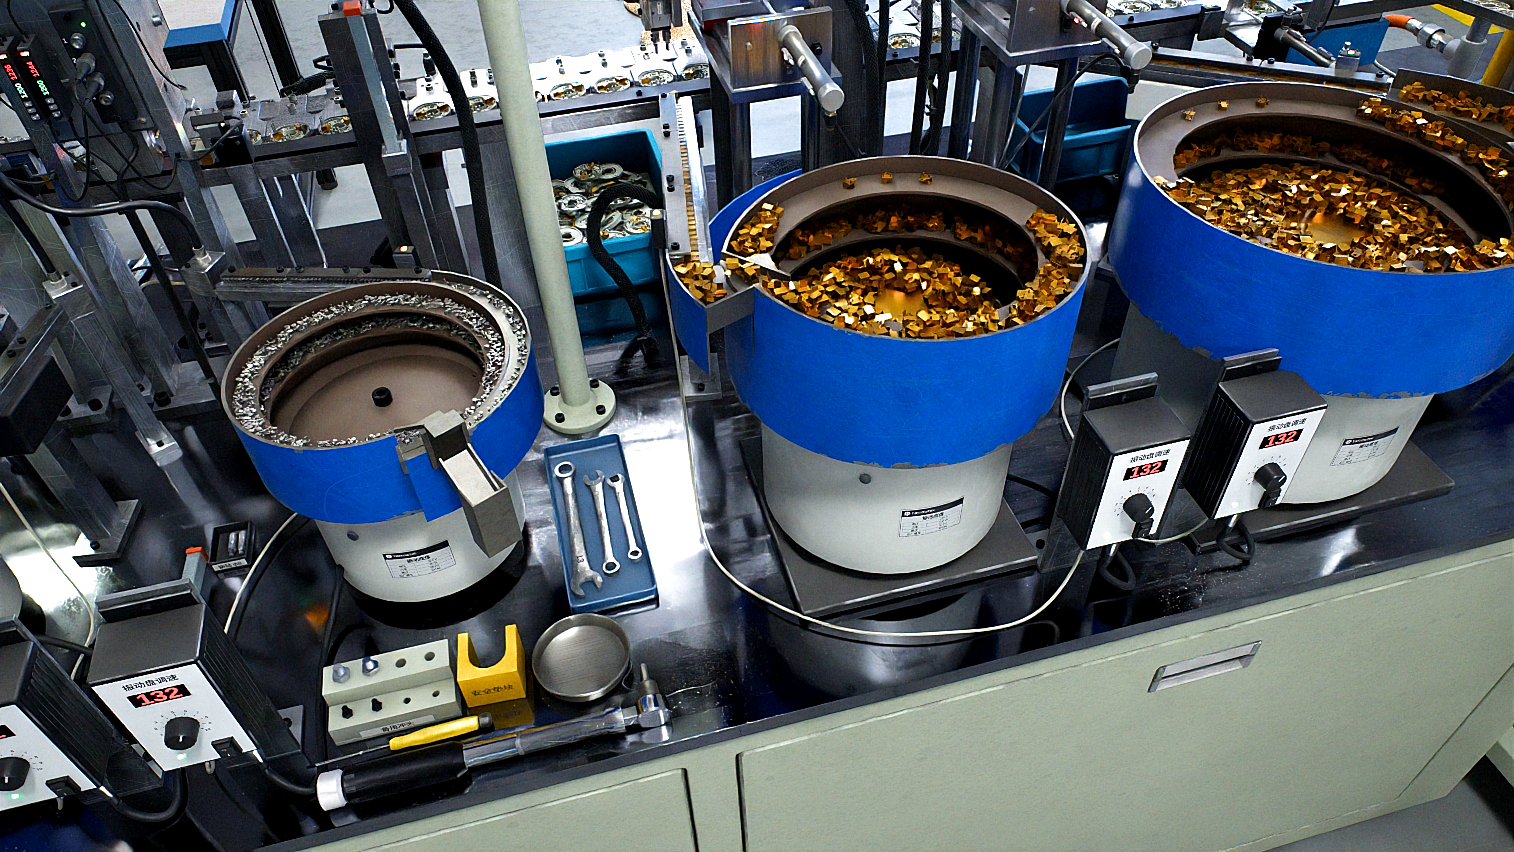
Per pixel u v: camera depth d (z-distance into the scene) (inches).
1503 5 46.30
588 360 47.94
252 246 55.67
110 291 42.36
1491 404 43.93
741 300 29.44
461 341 37.39
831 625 36.52
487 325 36.26
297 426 35.66
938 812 43.55
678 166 37.66
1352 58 40.86
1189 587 37.66
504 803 34.05
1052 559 37.86
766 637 36.70
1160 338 38.31
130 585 39.32
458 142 44.08
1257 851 58.60
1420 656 45.62
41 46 36.32
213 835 32.13
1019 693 38.19
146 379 47.26
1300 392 32.58
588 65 47.43
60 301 38.60
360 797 32.18
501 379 33.69
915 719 37.47
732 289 32.59
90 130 39.05
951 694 36.90
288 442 31.75
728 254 31.19
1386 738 51.56
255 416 32.38
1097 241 53.45
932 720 37.86
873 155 43.14
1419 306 30.60
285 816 32.50
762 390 31.96
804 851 42.71
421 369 37.07
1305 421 32.42
